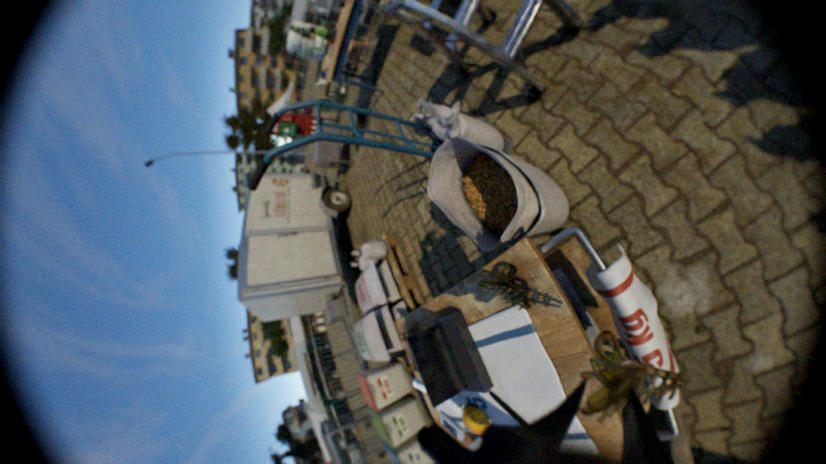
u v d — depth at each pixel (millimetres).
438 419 444
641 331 143
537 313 231
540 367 217
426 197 1599
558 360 196
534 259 237
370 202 2683
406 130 1771
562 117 654
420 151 717
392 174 2075
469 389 308
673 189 323
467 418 299
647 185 406
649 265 414
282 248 2457
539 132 767
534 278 237
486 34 859
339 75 1743
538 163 800
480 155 588
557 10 401
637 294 171
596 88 488
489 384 285
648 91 318
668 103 270
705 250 232
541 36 601
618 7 260
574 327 183
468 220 599
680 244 313
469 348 319
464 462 55
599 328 397
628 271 188
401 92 1789
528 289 245
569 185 686
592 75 482
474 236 522
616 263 191
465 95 1116
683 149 267
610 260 551
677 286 314
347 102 3637
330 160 3007
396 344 1472
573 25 425
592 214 611
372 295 1695
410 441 1178
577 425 147
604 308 392
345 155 3775
